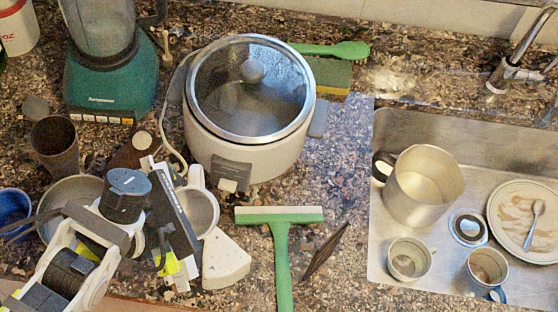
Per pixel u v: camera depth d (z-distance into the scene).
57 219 1.248
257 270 1.217
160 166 1.029
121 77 1.271
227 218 1.269
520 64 1.354
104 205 0.893
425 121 1.450
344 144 1.352
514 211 1.489
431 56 1.461
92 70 1.265
